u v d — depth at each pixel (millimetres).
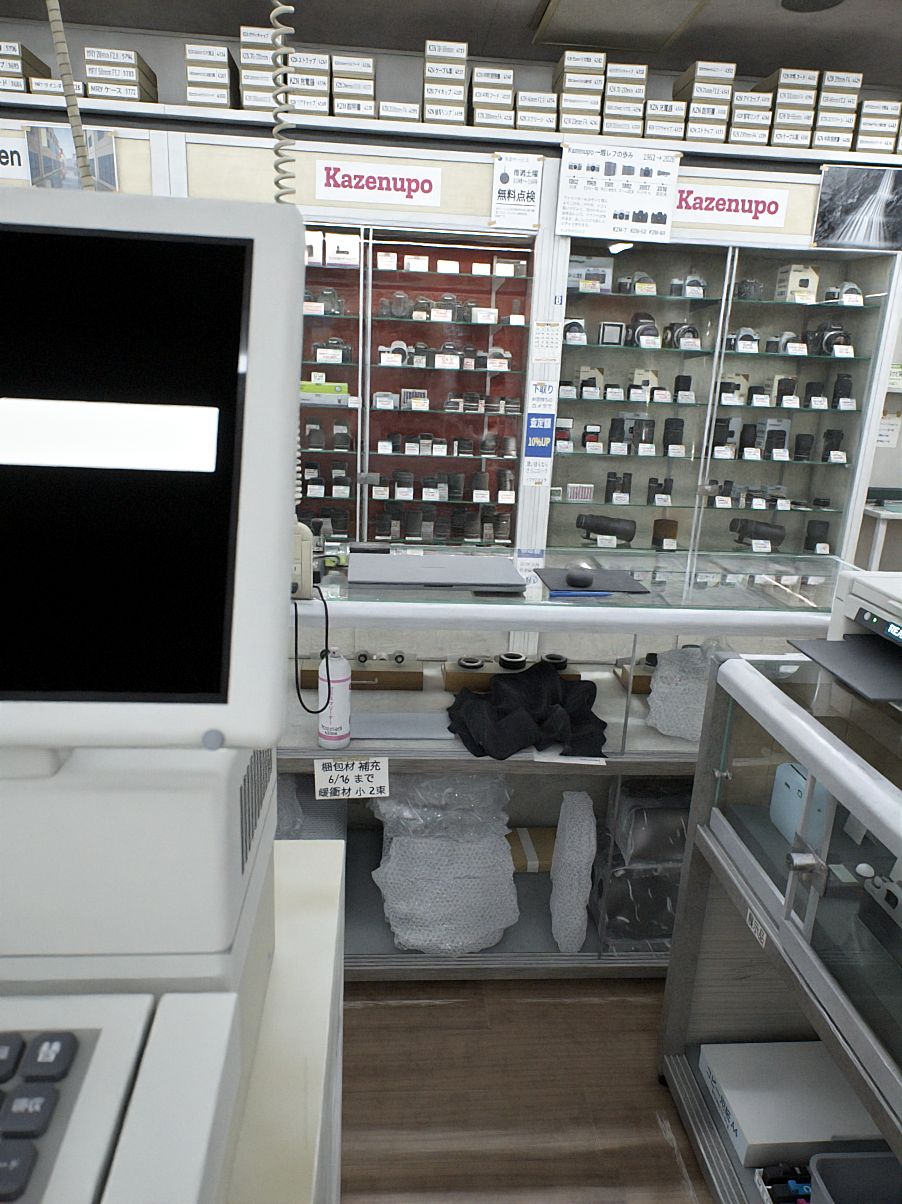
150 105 2798
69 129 2816
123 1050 375
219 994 404
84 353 406
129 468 398
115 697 378
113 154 2846
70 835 414
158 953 436
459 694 1991
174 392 407
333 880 769
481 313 3157
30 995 438
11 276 411
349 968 1846
